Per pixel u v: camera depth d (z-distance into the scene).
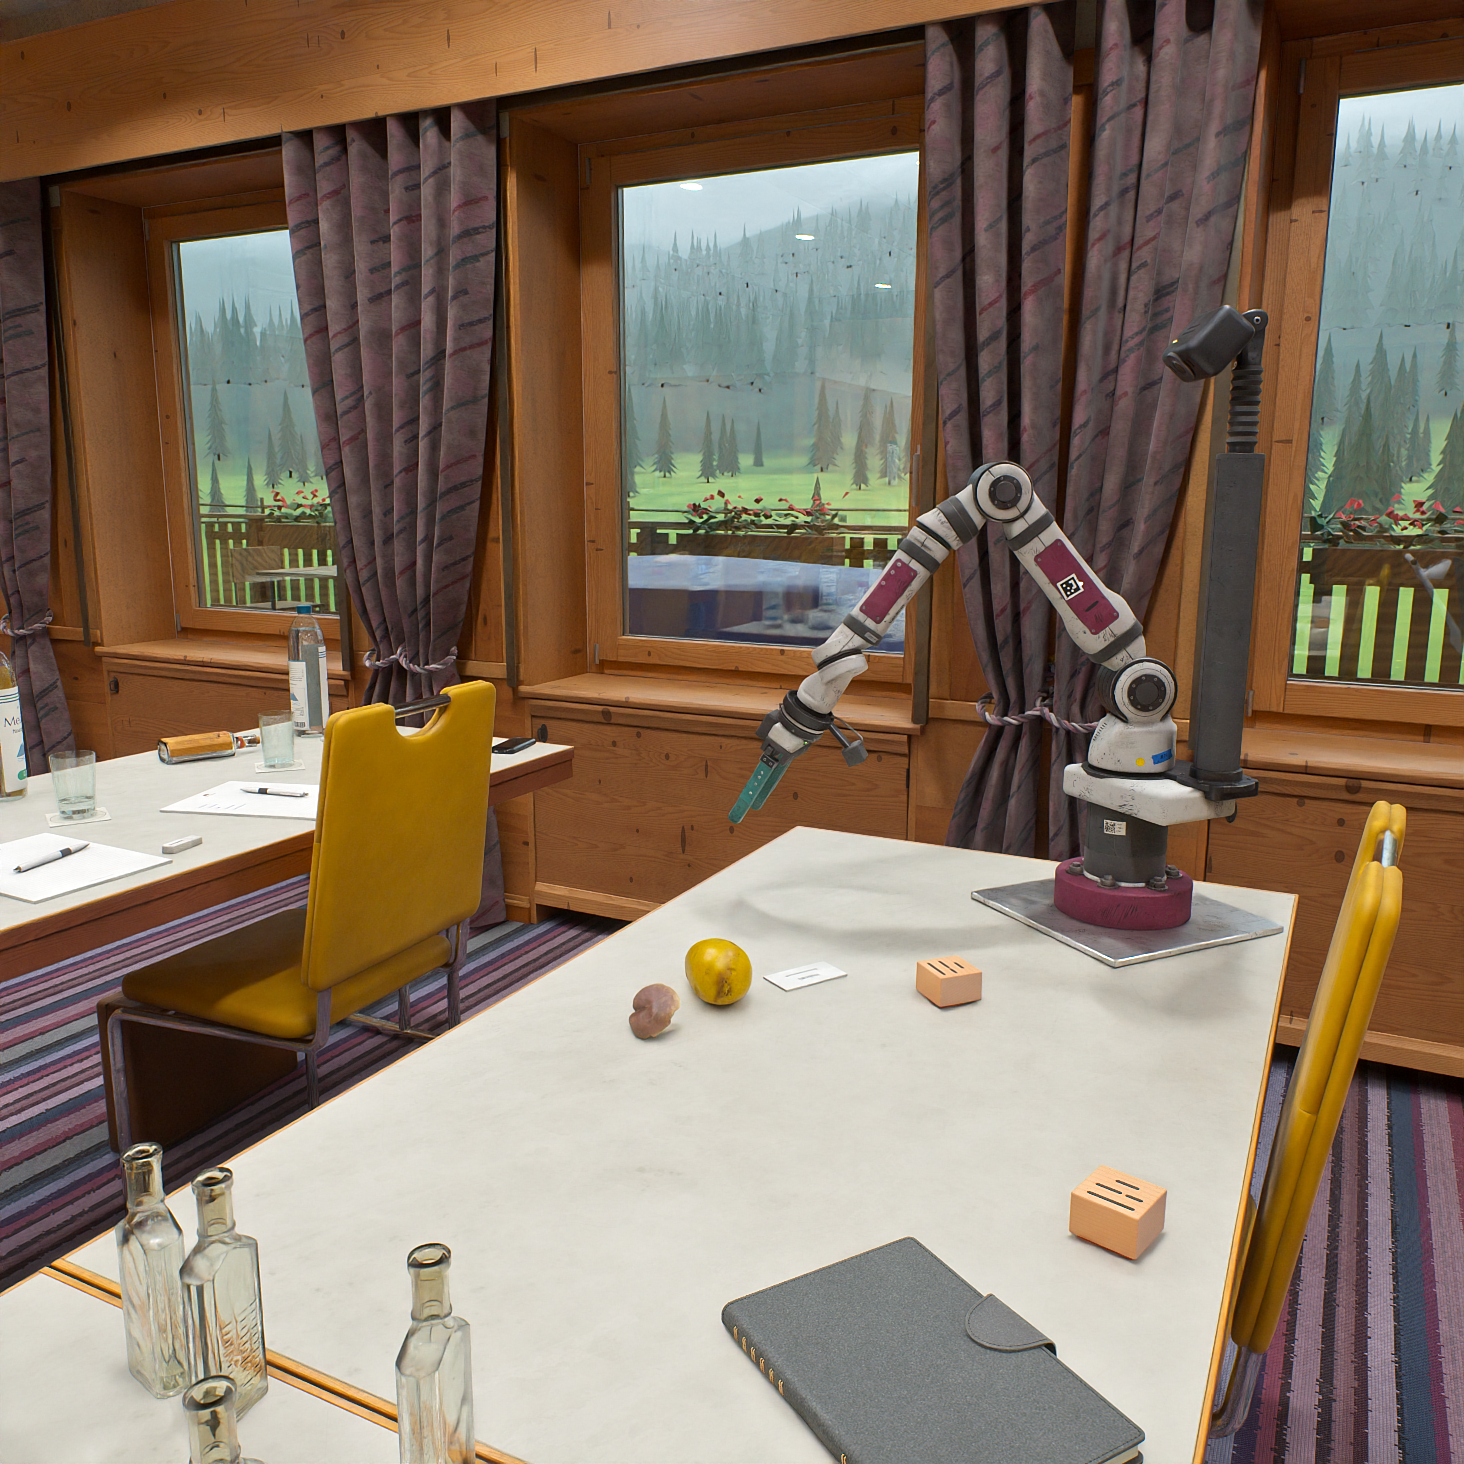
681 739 3.331
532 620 3.516
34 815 2.051
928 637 2.922
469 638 3.604
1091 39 2.588
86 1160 2.371
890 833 3.096
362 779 1.854
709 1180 0.977
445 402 3.272
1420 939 2.585
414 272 3.333
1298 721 2.899
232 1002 1.979
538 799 3.587
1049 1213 0.935
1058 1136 1.046
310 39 3.277
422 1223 0.919
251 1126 2.499
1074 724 2.671
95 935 1.641
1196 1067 1.172
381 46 3.177
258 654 4.178
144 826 1.987
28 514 4.210
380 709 1.861
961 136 2.651
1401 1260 2.079
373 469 3.444
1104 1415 0.708
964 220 2.678
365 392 3.412
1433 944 2.575
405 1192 0.959
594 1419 0.726
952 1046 1.214
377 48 3.184
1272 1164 1.213
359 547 3.504
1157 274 2.499
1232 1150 1.025
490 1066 1.168
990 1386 0.730
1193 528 2.654
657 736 3.365
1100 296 2.509
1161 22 2.382
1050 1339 0.796
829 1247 0.892
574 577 3.685
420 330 3.379
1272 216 2.753
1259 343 1.379
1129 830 1.521
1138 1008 1.305
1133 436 2.570
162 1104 2.386
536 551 3.504
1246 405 1.389
